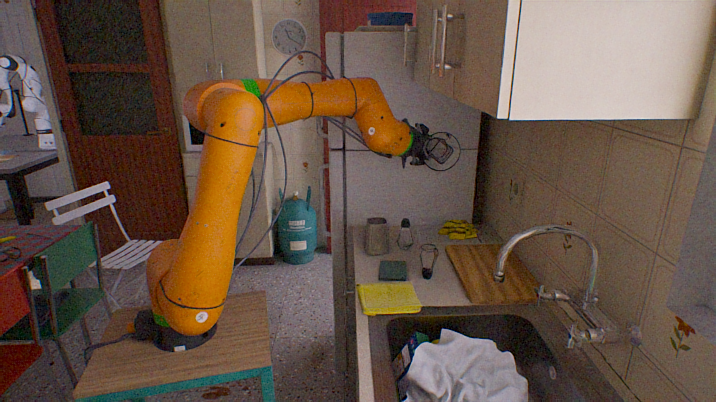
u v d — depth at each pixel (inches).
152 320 42.22
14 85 167.19
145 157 123.72
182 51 109.40
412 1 115.18
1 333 58.79
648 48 25.75
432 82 46.91
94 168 125.12
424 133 55.73
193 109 35.85
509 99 26.50
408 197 67.07
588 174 39.89
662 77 26.34
